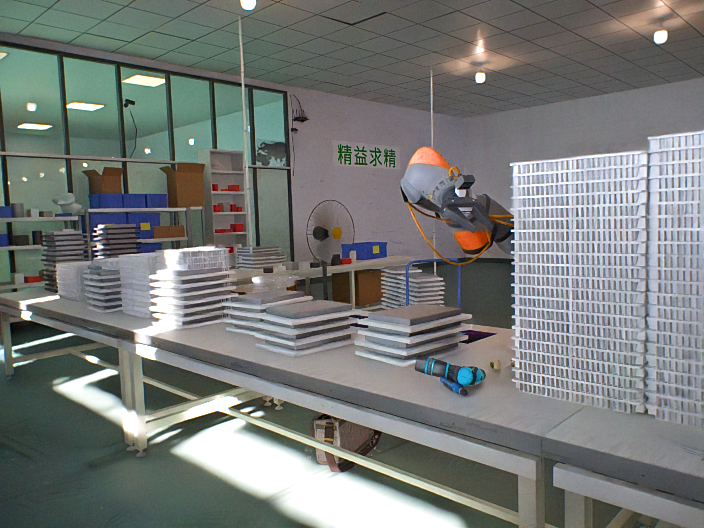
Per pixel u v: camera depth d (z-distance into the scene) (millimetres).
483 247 1992
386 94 11326
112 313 3465
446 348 2186
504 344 2310
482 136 14134
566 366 1573
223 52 8158
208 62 8645
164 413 3290
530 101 12545
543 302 1613
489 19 7139
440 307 2257
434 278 5050
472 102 12437
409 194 1729
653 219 1413
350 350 2295
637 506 1232
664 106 11263
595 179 1492
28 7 6252
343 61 8835
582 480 1313
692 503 1170
